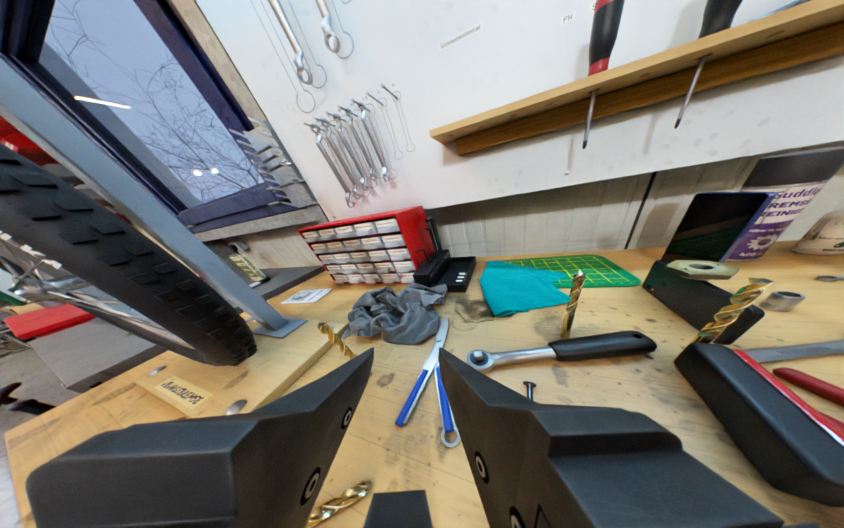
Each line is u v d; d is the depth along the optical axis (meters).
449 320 0.329
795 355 0.179
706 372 0.160
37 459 0.227
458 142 0.388
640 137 0.325
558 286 0.359
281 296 0.589
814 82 0.251
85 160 0.204
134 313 0.290
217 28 0.400
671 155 0.328
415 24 0.318
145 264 0.130
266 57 0.407
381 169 0.489
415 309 0.348
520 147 0.380
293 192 0.638
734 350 0.165
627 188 0.492
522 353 0.223
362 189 0.540
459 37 0.313
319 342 0.315
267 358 0.301
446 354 0.100
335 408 0.065
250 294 0.331
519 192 0.431
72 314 0.735
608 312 0.279
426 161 0.446
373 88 0.388
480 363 0.222
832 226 0.291
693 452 0.138
